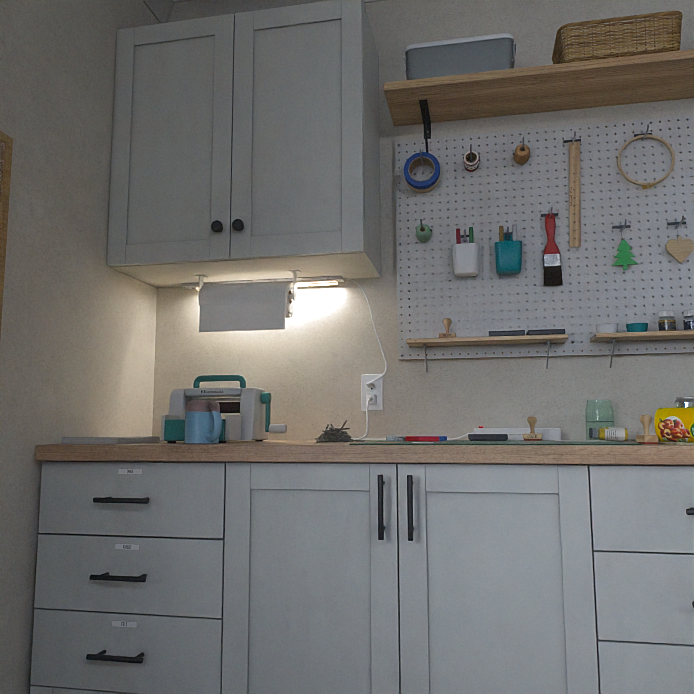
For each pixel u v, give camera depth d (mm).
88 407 1859
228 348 2198
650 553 1327
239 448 1499
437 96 1977
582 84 1911
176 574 1518
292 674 1446
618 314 1937
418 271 2073
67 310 1777
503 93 1961
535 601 1365
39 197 1676
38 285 1662
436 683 1384
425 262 2072
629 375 1935
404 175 2121
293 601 1465
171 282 2184
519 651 1359
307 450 1467
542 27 2117
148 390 2200
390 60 2208
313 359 2134
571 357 1974
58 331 1736
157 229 1954
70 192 1805
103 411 1933
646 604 1315
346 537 1459
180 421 1703
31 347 1629
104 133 1981
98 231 1934
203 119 1968
